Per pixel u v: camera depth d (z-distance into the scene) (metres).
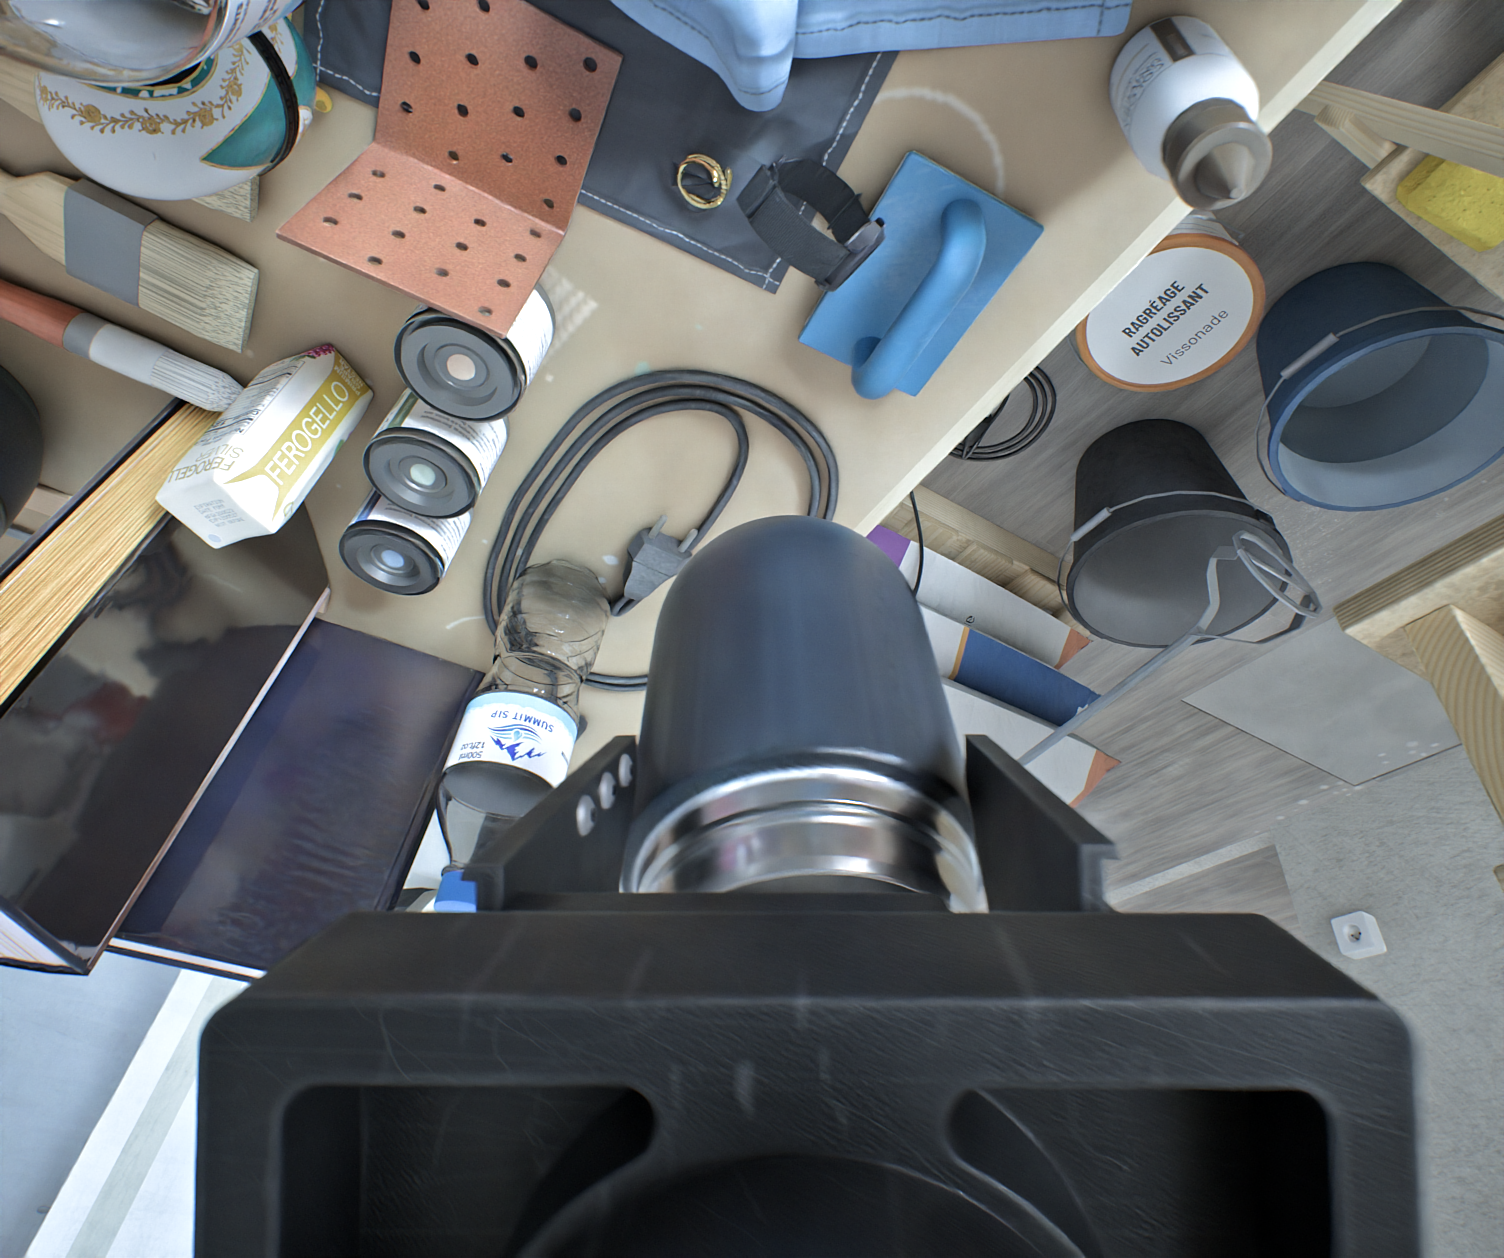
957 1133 0.073
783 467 0.449
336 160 0.351
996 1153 0.073
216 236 0.383
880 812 0.159
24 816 0.335
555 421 0.441
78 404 0.467
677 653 0.205
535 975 0.074
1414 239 1.118
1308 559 1.549
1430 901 1.860
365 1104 0.083
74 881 0.371
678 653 0.205
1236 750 2.018
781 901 0.100
